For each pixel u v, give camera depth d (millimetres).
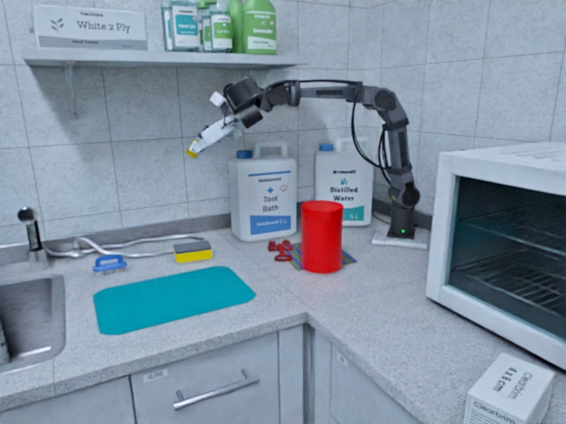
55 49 874
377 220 1417
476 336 734
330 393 822
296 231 1317
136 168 1201
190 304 862
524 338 665
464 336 735
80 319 814
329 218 960
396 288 921
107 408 698
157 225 1255
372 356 684
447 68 1173
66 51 884
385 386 635
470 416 512
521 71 988
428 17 1205
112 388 694
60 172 1113
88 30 910
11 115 1032
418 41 1251
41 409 648
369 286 933
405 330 757
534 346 652
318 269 999
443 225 781
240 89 1012
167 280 976
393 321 788
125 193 1204
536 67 956
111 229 1205
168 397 748
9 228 1090
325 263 993
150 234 1252
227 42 1049
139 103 1162
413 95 1300
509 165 646
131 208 1223
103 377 669
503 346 704
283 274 1003
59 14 876
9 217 1084
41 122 1065
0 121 1025
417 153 1320
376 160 1500
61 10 876
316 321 802
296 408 901
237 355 795
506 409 480
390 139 1150
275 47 1126
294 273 1008
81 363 678
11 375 651
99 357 693
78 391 668
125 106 1148
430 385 614
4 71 1004
